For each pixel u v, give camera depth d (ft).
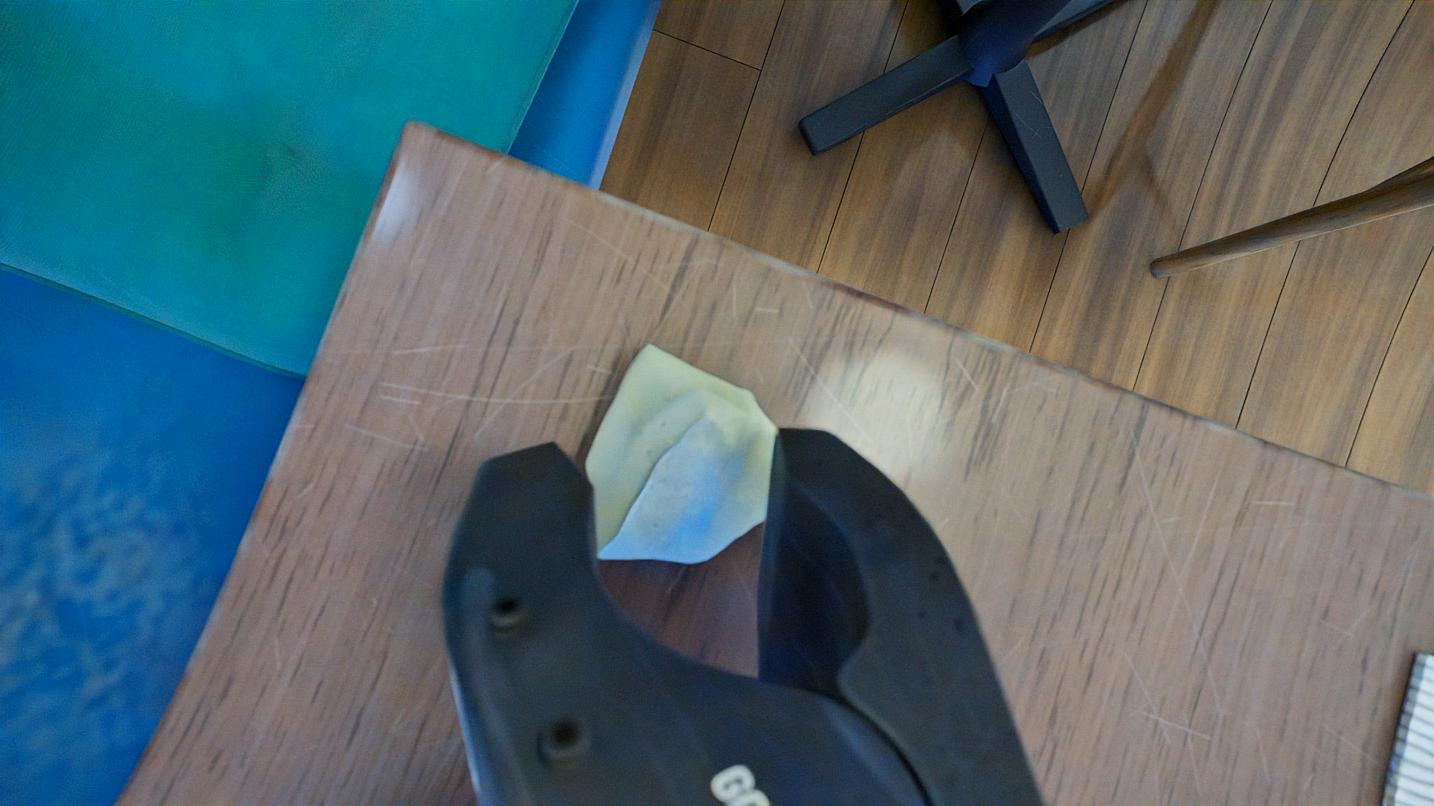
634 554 0.712
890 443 0.795
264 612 0.731
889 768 0.359
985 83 3.231
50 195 1.327
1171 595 0.826
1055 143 3.245
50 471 1.534
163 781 0.722
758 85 3.242
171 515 1.553
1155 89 3.425
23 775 1.532
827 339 0.789
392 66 1.381
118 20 1.342
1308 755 0.838
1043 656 0.810
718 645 0.775
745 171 3.234
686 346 0.774
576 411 0.762
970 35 3.105
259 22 1.360
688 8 3.214
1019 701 0.807
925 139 3.316
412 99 1.384
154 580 1.549
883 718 0.379
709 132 3.219
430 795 0.745
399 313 0.745
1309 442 3.487
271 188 1.382
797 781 0.351
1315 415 3.490
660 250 0.772
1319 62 3.497
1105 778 0.816
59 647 1.535
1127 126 3.411
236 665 0.728
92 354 1.541
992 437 0.807
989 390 0.807
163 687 1.550
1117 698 0.818
